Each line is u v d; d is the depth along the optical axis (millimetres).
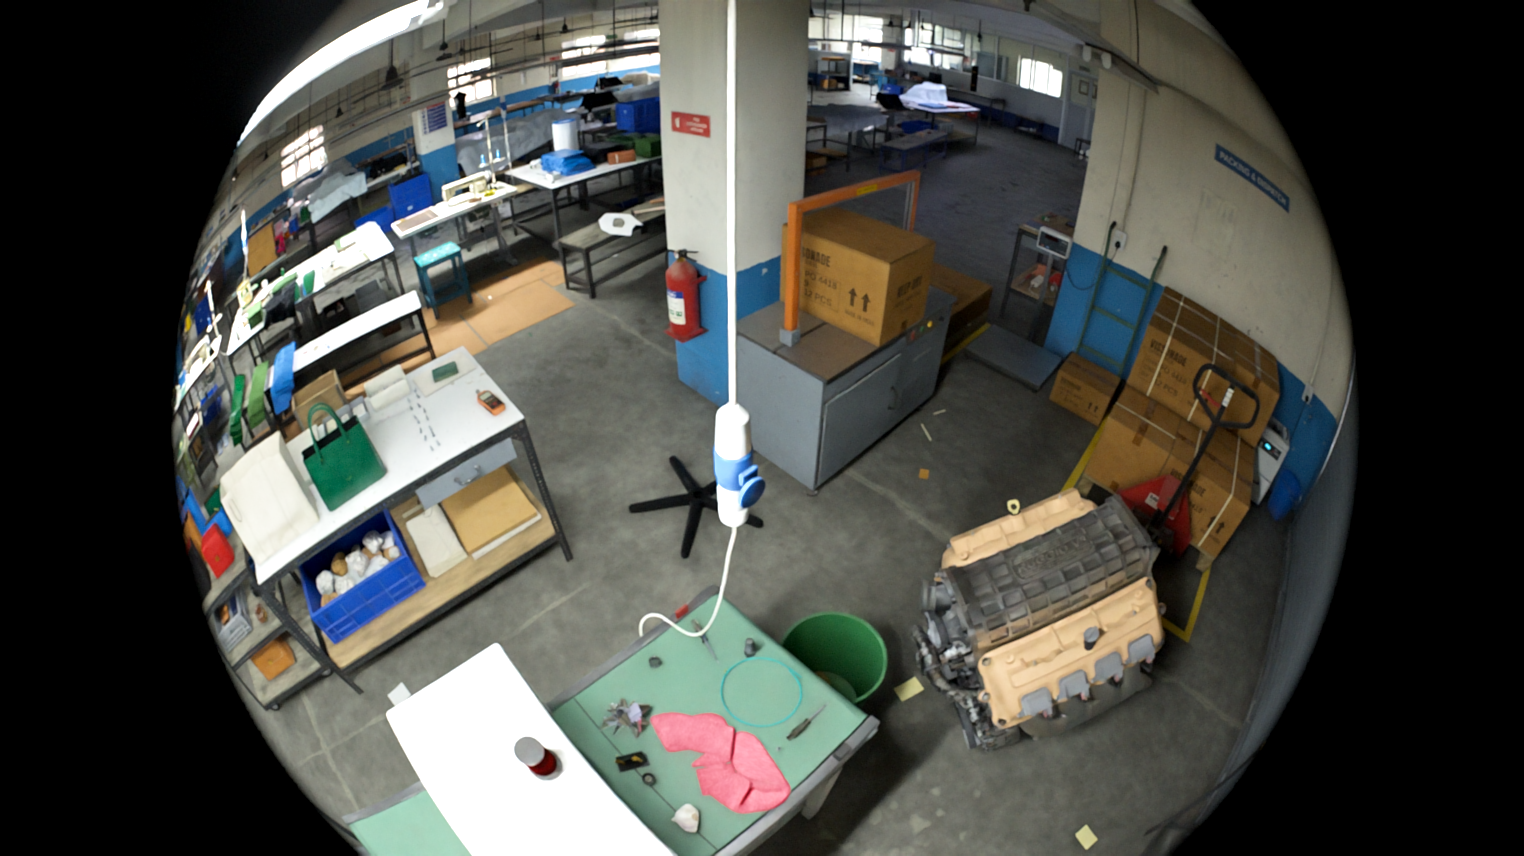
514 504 2400
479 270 5005
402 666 1966
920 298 2607
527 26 8765
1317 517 1878
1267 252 2201
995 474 2974
